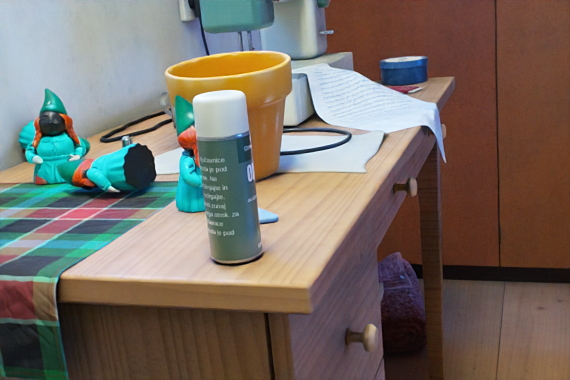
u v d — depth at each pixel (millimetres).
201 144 575
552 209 2199
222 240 589
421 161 1286
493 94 2161
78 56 1223
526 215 2228
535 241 2241
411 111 1186
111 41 1318
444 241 2328
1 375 648
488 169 2225
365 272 844
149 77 1447
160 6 1492
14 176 997
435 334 1650
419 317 1956
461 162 2244
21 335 628
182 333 615
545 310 2144
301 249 617
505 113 2166
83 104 1235
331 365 701
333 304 709
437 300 1626
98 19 1280
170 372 630
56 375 628
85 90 1241
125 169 811
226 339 603
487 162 2220
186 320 610
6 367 644
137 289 592
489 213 2260
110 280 598
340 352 734
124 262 627
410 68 1478
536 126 2149
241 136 573
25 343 629
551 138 2145
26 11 1100
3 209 830
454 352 1957
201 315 604
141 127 1289
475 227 2285
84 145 947
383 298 2070
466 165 2242
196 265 604
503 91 2150
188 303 581
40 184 927
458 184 2265
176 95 753
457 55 2162
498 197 2258
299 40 1385
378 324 912
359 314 814
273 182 840
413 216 2336
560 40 2067
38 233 729
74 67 1212
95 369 654
